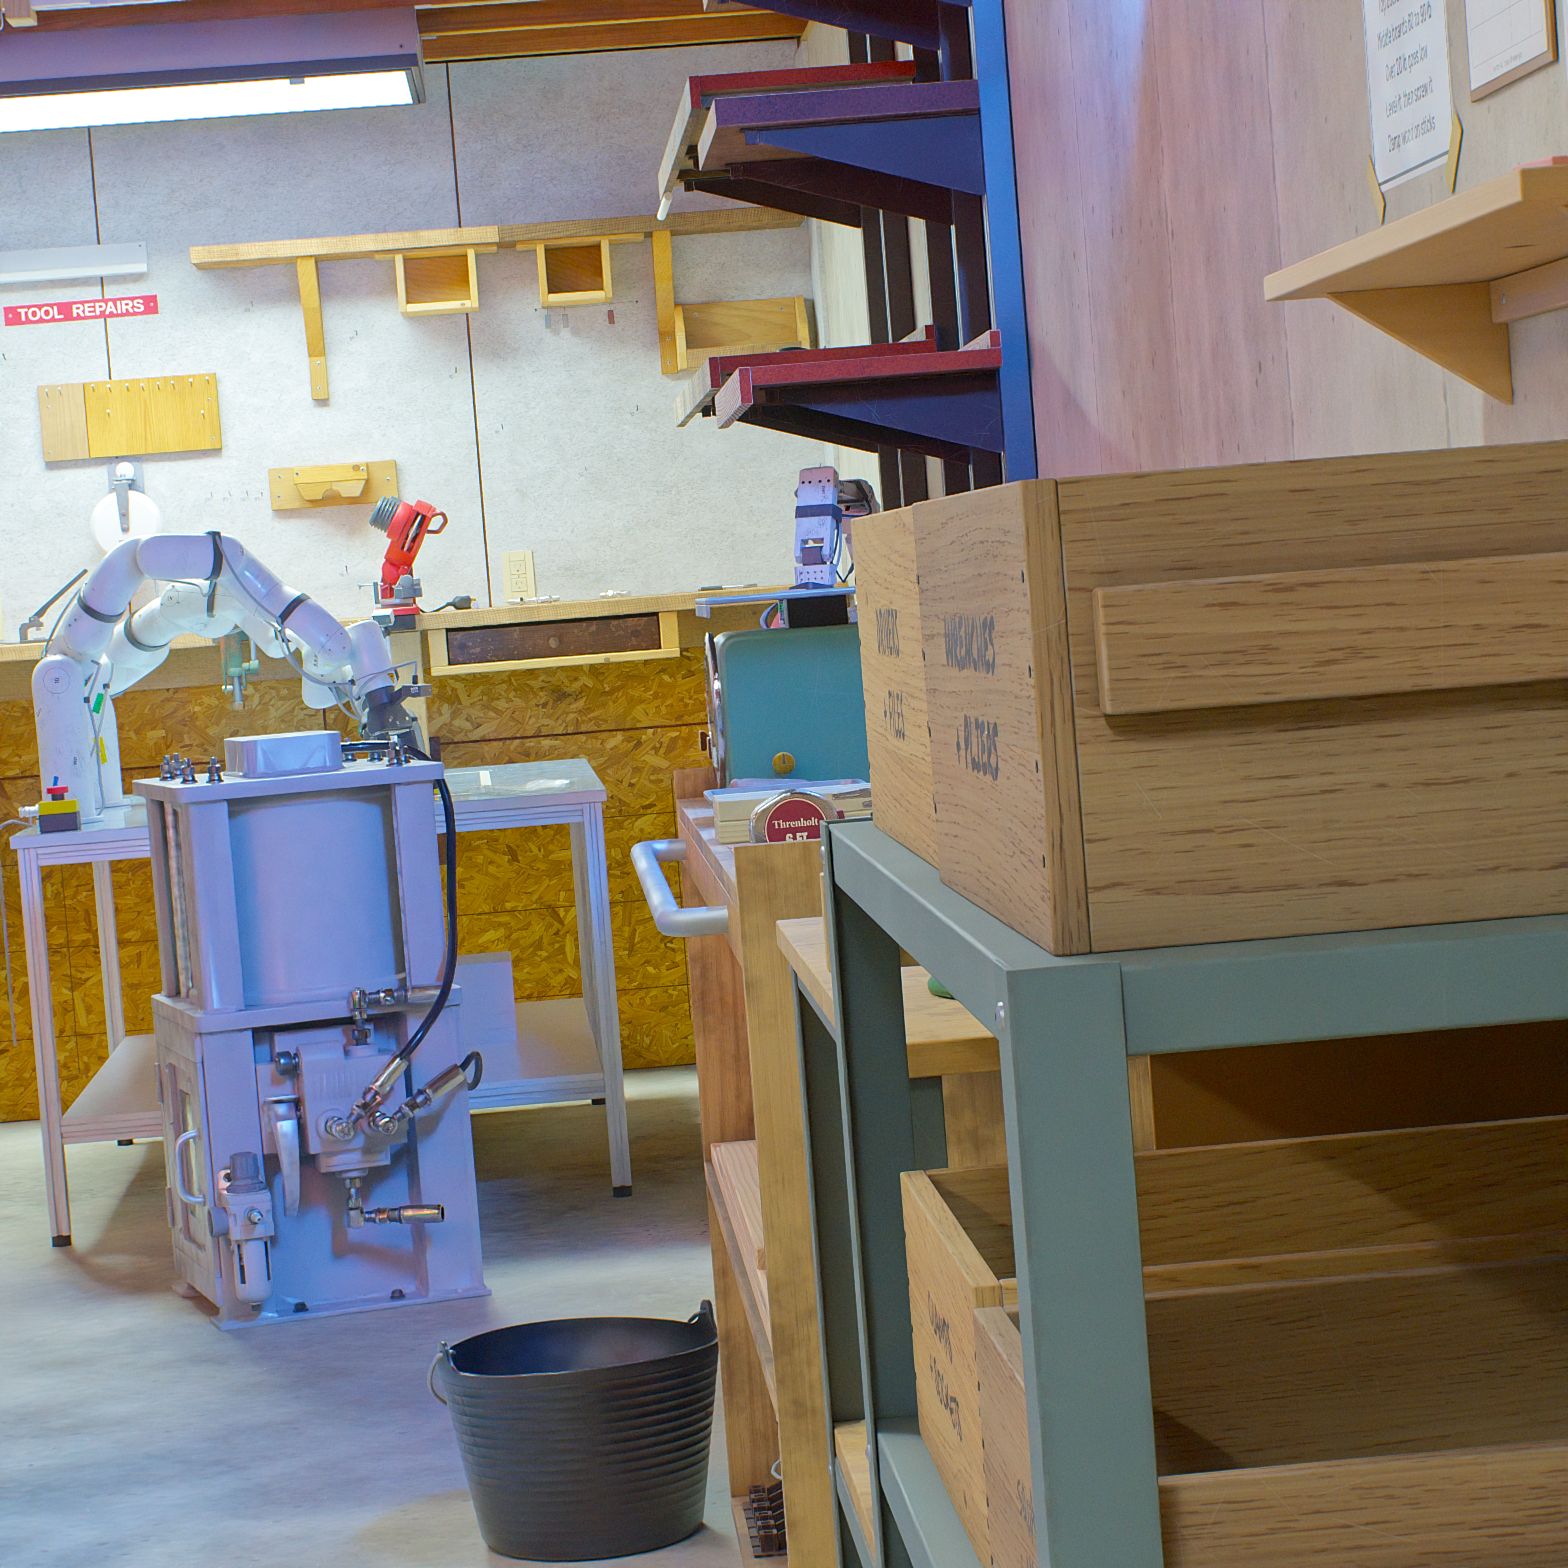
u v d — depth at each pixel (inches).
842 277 329.58
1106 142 181.24
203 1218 247.62
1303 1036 48.17
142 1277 266.97
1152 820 49.62
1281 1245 77.40
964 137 213.86
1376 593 49.09
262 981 247.93
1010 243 213.56
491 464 356.26
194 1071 245.76
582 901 336.89
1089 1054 47.89
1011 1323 61.24
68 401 352.79
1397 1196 77.50
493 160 355.00
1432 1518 50.29
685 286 356.62
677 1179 292.22
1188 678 48.97
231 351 354.32
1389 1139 77.44
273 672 354.33
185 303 353.86
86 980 356.13
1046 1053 47.86
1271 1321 62.58
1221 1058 80.23
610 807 358.40
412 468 355.83
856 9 229.44
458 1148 249.67
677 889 359.14
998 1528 61.40
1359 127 127.97
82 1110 286.47
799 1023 111.03
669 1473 180.55
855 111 211.52
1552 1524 50.41
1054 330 203.61
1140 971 48.00
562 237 348.90
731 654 154.55
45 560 354.14
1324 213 134.48
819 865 115.41
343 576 355.87
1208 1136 80.30
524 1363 189.56
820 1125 112.28
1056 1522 48.14
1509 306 108.63
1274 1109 80.36
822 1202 112.39
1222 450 157.66
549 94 355.04
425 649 355.10
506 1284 253.47
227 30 317.41
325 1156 244.85
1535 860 50.00
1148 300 172.93
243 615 307.17
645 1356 189.72
